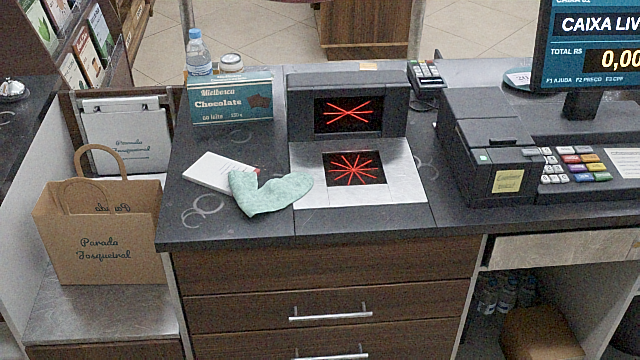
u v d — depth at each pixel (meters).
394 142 1.470
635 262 1.456
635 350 1.889
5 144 1.456
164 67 3.658
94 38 2.999
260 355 1.476
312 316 1.338
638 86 1.341
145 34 4.024
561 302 1.870
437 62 1.802
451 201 1.300
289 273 1.292
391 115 1.444
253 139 1.478
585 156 1.354
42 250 1.543
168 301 1.479
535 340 1.760
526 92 1.669
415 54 2.923
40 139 1.567
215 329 1.393
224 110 1.505
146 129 1.761
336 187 1.333
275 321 1.393
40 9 2.427
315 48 3.867
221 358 1.470
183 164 1.396
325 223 1.243
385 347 1.501
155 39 3.963
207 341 1.420
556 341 1.756
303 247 1.244
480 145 1.253
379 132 1.474
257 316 1.375
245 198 1.259
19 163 1.429
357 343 1.479
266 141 1.471
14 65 2.319
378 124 1.476
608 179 1.296
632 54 1.305
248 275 1.285
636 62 1.315
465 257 1.311
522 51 3.869
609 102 1.500
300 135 1.458
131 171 1.856
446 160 1.416
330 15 3.525
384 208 1.281
